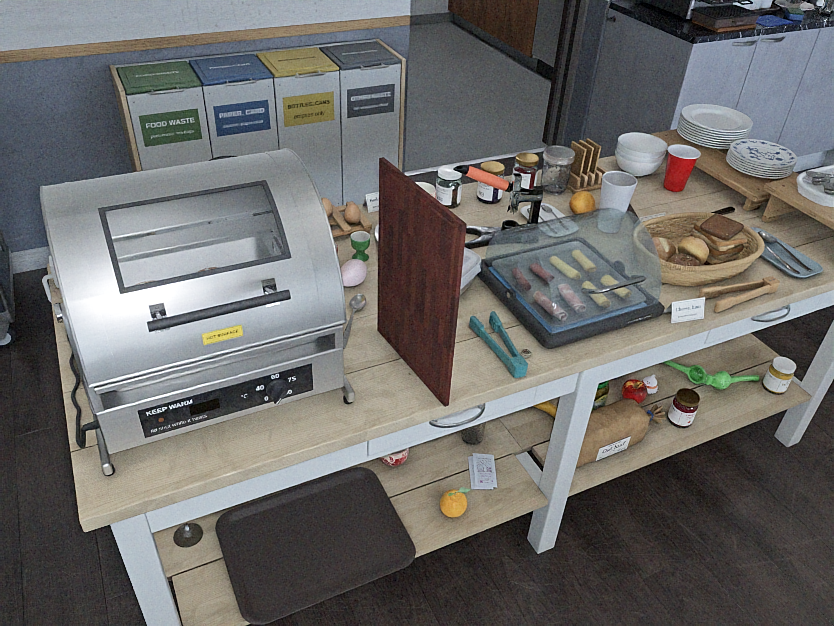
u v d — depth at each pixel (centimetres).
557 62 395.4
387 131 303.2
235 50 285.8
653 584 196.4
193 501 129.6
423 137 423.7
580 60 378.9
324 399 138.1
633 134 223.3
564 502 191.1
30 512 205.8
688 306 162.1
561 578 196.6
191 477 121.8
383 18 304.1
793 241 193.6
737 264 171.4
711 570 200.7
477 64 531.5
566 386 161.5
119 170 293.1
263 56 282.6
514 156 408.7
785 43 335.7
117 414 115.4
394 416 135.3
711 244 179.1
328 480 188.1
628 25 343.4
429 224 121.6
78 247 103.2
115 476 121.3
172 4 266.2
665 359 173.7
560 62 393.0
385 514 181.4
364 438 133.3
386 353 149.6
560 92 399.4
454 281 120.1
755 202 205.2
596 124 381.8
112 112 278.9
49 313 277.8
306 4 287.6
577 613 188.7
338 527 177.9
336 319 119.5
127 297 104.2
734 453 236.0
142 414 117.4
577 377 161.3
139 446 126.7
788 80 351.7
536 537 200.2
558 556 202.1
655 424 211.6
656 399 220.1
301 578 166.4
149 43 269.5
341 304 118.5
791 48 339.5
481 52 554.1
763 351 241.0
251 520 178.4
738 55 326.7
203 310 104.0
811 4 351.3
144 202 109.5
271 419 133.3
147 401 116.5
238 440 128.9
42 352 259.9
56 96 266.9
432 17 606.8
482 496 187.9
